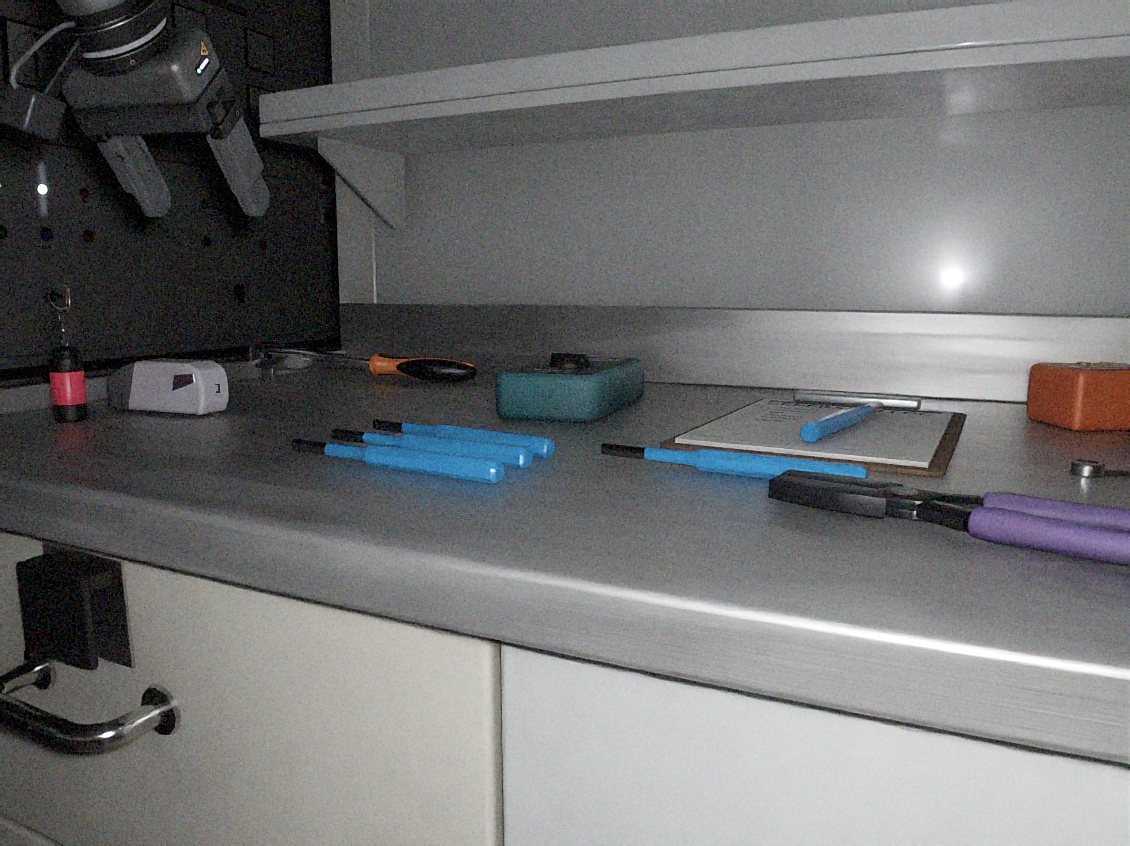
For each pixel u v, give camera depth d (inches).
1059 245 27.52
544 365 26.42
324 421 24.27
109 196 72.98
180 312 81.12
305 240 96.41
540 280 36.22
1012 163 27.75
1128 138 26.15
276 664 15.42
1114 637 9.19
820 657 9.88
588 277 35.22
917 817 10.62
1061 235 27.44
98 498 15.55
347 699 14.75
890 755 10.66
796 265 31.44
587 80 26.71
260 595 15.31
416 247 38.74
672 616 10.65
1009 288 28.39
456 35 36.18
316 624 14.79
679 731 11.95
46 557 17.62
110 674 17.82
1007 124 27.63
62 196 68.91
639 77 25.99
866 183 29.90
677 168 32.85
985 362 28.35
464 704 13.60
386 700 14.34
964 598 10.45
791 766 11.28
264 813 16.27
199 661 16.40
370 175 35.82
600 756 12.61
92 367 69.89
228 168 22.26
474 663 13.38
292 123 32.18
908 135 29.04
